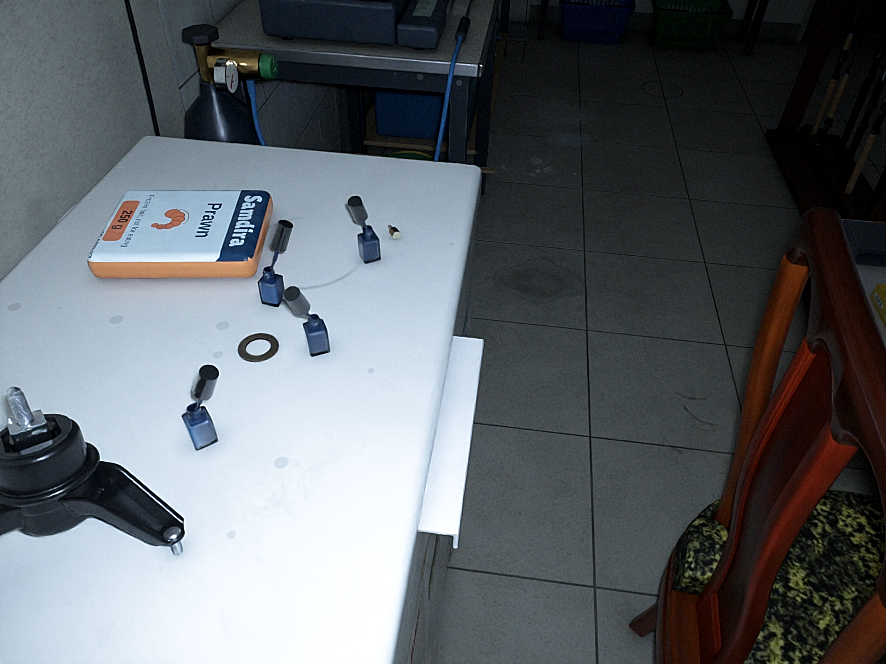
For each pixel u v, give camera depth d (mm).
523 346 1928
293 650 474
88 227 837
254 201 827
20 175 875
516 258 2234
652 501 1564
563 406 1768
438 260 809
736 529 766
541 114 3025
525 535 1490
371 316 732
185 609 493
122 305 733
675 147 2833
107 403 632
